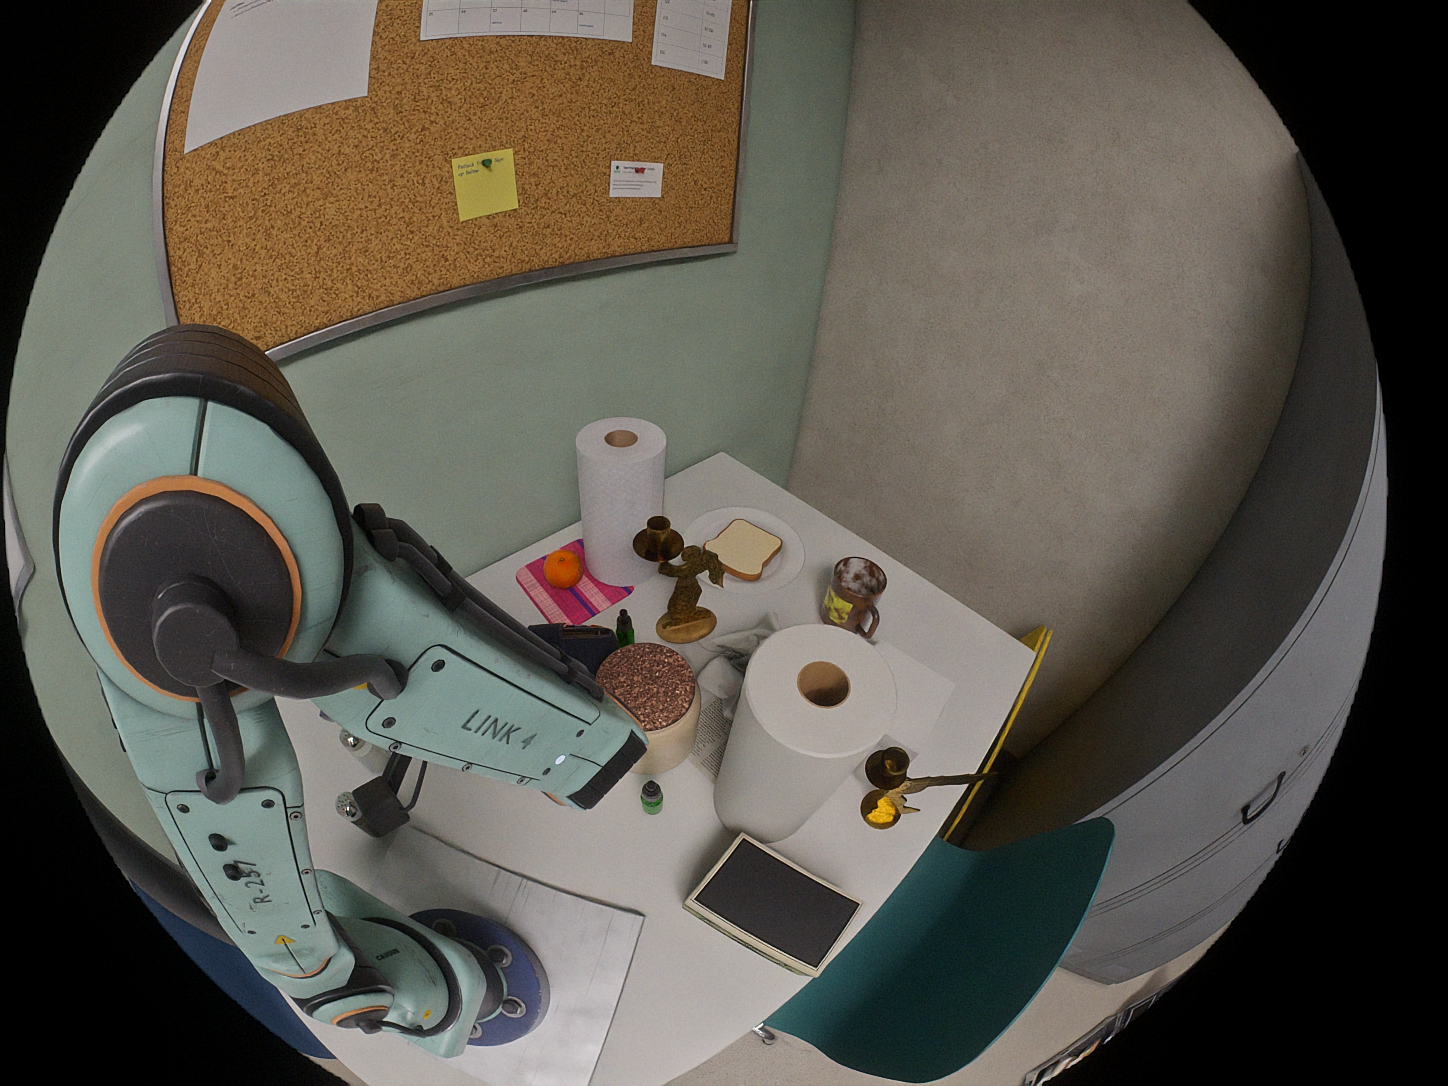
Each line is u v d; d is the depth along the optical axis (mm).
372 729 99
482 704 131
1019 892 412
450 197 455
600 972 323
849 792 513
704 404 972
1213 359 488
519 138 467
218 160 236
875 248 922
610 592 749
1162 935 297
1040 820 653
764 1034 430
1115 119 439
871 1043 294
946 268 829
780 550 836
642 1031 273
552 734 167
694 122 607
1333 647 132
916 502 1100
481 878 390
